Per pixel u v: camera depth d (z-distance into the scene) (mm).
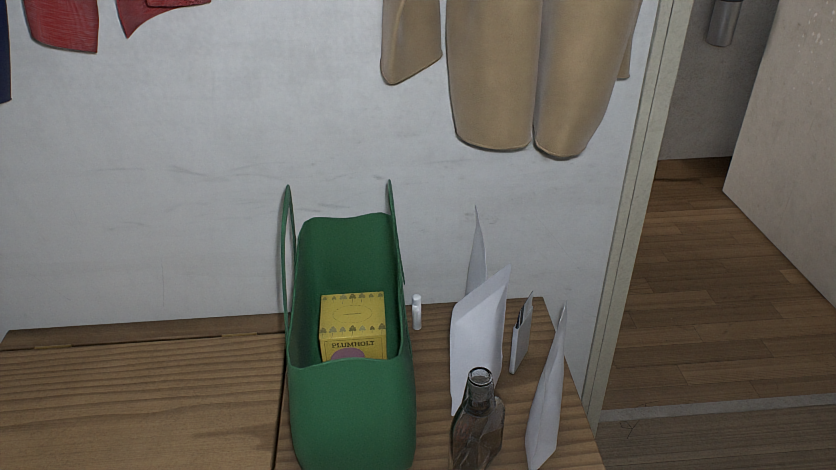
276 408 1003
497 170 1053
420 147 1018
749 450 1470
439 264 1153
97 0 855
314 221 1007
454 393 960
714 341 1752
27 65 895
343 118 979
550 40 815
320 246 1042
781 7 1972
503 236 1130
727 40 2043
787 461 1446
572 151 852
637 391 1614
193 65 914
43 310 1138
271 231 1084
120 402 1015
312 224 1008
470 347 922
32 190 1004
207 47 901
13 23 862
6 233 1044
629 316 1837
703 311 1850
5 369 1075
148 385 1043
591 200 1102
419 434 960
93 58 897
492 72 819
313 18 891
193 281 1129
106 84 919
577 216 1119
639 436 1504
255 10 879
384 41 845
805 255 1950
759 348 1730
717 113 2282
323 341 963
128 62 904
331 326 981
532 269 1178
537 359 1081
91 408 1006
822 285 1887
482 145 870
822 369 1667
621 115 1015
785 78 1978
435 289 1185
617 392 1612
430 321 1159
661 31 932
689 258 2053
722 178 2454
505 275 933
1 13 824
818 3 1818
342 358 748
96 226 1050
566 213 1113
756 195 2166
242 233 1081
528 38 797
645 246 2107
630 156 1048
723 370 1667
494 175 1058
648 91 984
